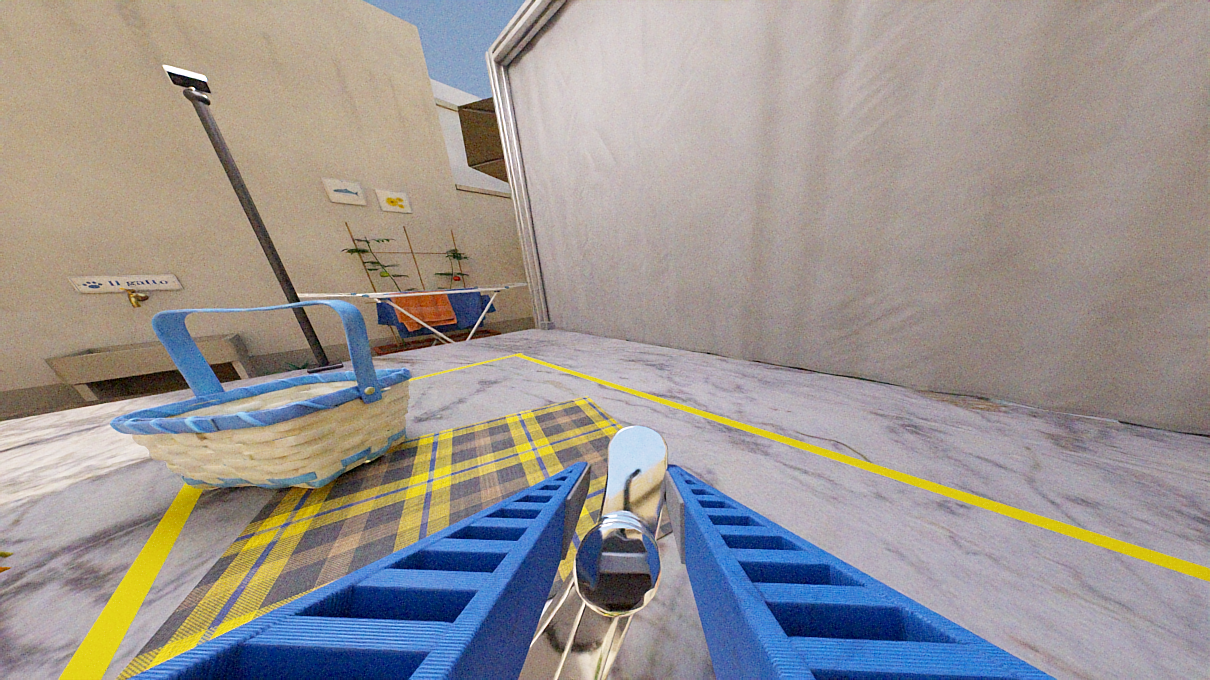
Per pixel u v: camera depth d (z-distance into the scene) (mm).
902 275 430
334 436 271
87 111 1374
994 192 351
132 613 179
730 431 355
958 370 421
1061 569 183
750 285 577
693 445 329
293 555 211
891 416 375
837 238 466
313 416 252
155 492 286
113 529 243
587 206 809
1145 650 144
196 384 302
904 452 302
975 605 166
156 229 1557
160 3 1447
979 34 327
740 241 564
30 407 1414
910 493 248
